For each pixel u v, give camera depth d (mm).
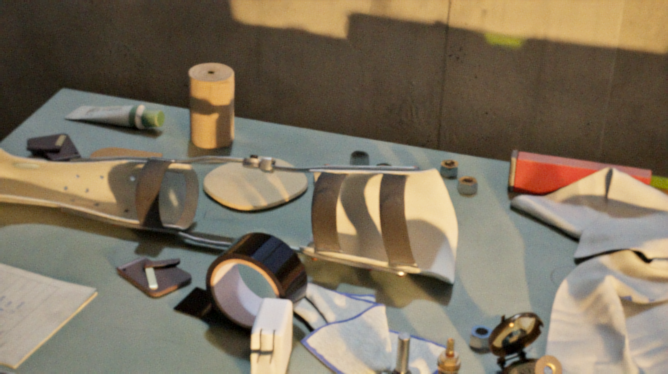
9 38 2619
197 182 1604
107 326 1423
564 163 1676
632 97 2307
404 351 1293
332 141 1814
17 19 2593
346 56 2428
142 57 2553
